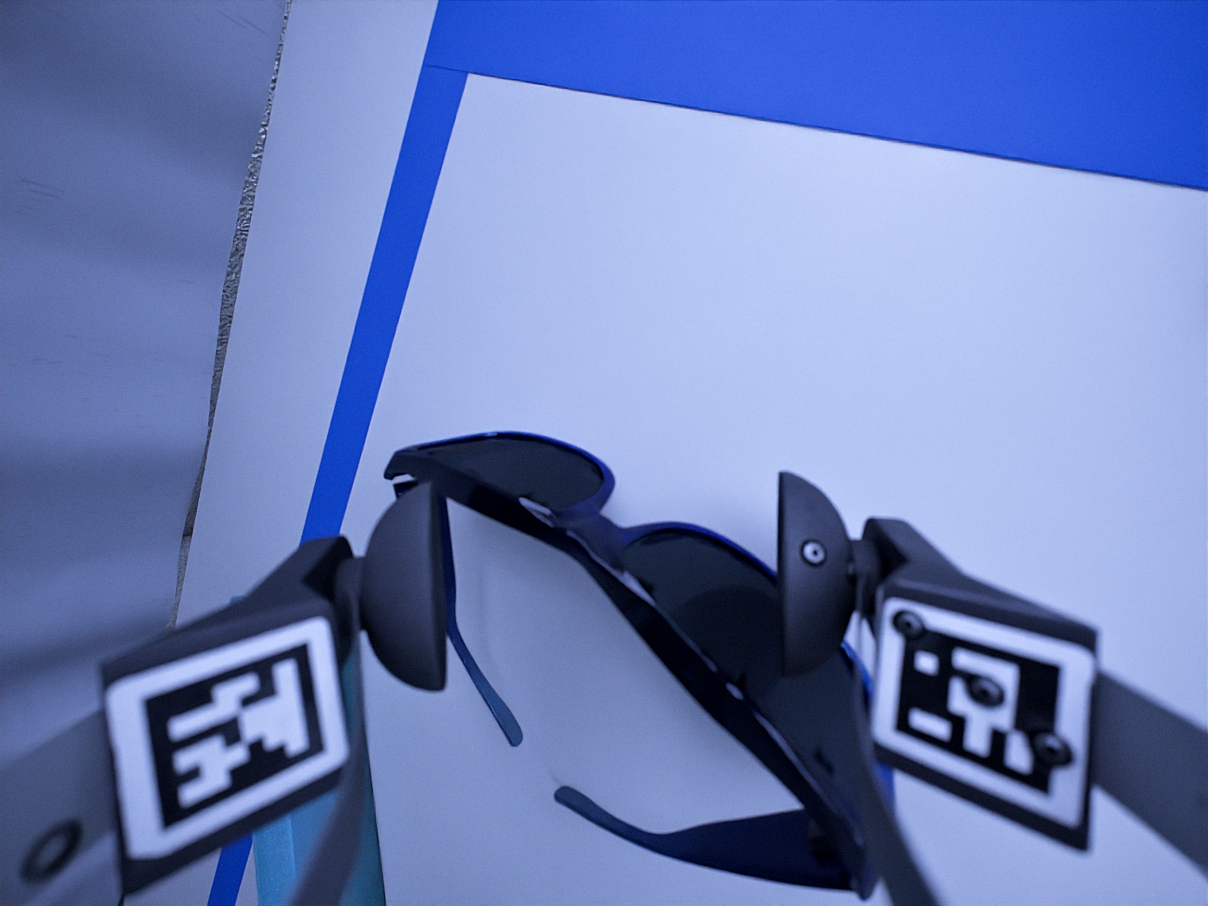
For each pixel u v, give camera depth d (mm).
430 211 178
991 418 93
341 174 209
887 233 101
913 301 99
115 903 418
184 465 292
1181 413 80
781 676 76
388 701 201
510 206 157
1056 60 87
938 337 97
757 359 116
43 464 239
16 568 256
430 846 188
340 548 79
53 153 202
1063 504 88
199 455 295
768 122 114
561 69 145
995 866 95
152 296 251
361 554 208
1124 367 83
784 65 111
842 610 70
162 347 261
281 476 245
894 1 99
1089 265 85
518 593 160
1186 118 79
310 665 52
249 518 265
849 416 106
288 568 64
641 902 138
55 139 200
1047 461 89
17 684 287
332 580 73
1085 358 86
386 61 190
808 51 108
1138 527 83
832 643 71
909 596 53
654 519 132
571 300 145
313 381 226
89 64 195
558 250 148
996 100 91
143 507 289
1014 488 92
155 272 248
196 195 245
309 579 62
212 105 229
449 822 182
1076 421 87
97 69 198
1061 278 87
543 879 158
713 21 120
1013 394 91
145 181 228
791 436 113
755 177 116
